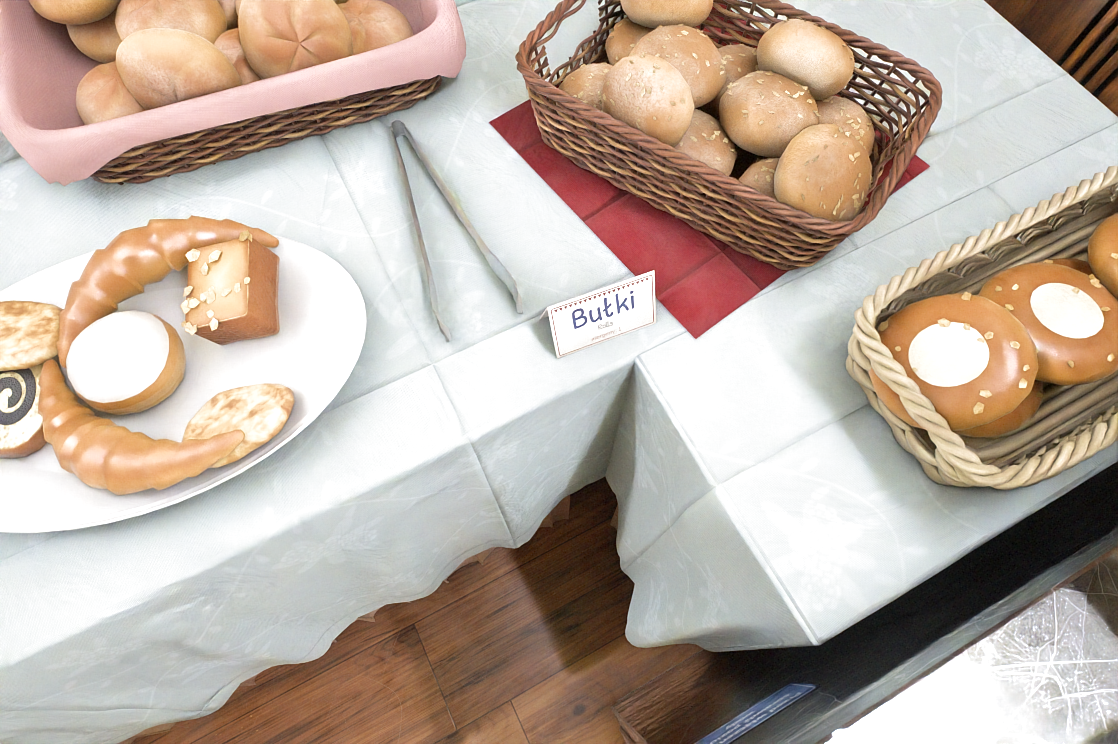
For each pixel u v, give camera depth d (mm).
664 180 536
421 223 578
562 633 1146
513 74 652
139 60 511
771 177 531
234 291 483
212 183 595
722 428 501
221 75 533
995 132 623
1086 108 636
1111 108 669
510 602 1167
